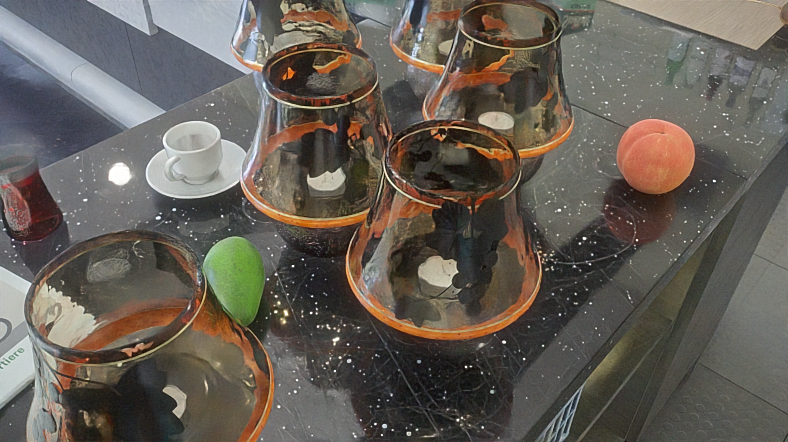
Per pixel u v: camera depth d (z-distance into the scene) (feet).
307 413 1.911
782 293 6.481
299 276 2.297
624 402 4.680
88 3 6.472
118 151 2.795
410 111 3.053
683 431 5.375
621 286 2.289
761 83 3.289
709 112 3.091
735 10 3.872
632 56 3.464
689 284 3.846
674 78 3.309
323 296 2.233
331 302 2.215
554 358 2.066
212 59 5.456
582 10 3.848
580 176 2.727
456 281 1.684
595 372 3.761
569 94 3.184
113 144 2.830
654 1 3.942
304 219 2.034
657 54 3.484
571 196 2.634
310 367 2.026
